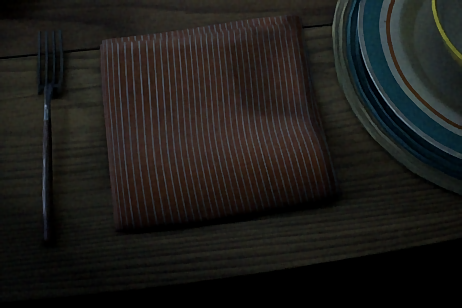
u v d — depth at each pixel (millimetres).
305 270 550
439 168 586
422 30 657
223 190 546
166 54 629
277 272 540
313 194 554
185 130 584
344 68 634
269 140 569
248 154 559
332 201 569
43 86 600
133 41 634
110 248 533
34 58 621
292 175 552
